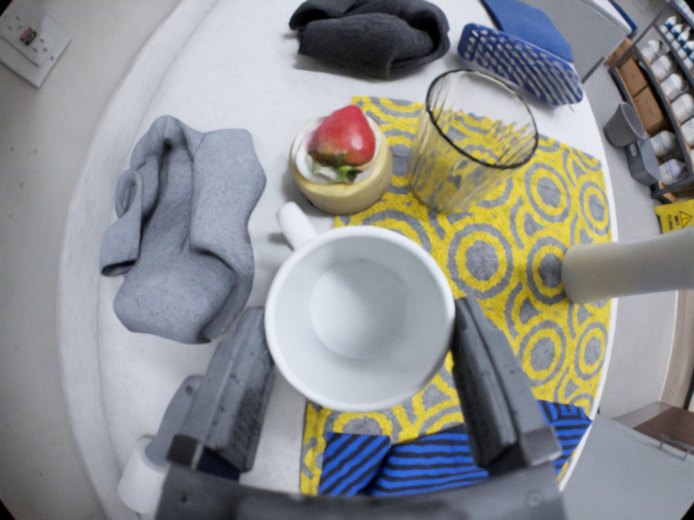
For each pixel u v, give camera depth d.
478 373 0.076
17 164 0.090
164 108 0.245
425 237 0.206
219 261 0.183
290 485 0.188
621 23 0.153
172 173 0.189
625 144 0.990
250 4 0.267
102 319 0.218
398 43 0.183
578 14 0.213
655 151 0.936
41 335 0.136
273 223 0.217
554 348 0.187
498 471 0.057
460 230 0.205
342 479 0.181
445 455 0.171
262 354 0.106
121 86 0.189
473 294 0.198
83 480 0.125
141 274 0.188
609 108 1.147
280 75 0.238
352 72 0.233
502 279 0.198
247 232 0.196
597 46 0.258
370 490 0.170
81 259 0.192
